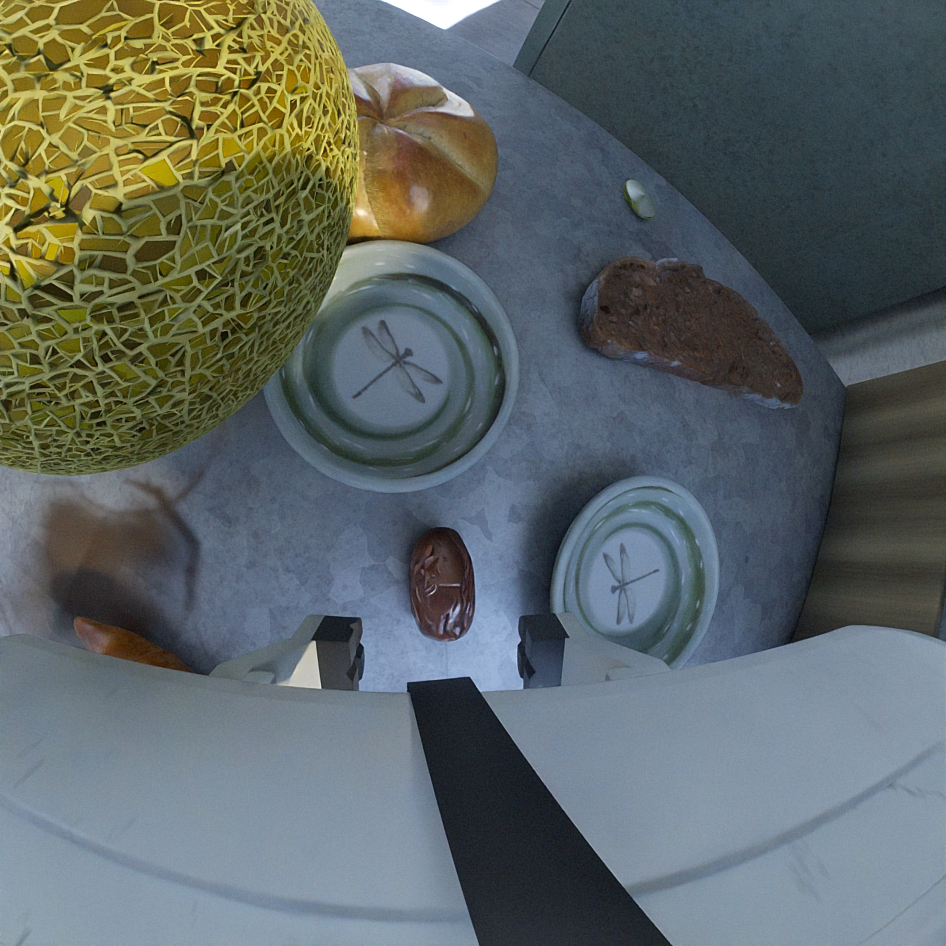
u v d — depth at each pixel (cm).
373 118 14.2
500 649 17.2
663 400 21.2
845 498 24.1
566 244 20.6
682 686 5.7
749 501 22.5
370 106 13.9
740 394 22.5
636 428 20.4
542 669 9.6
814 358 26.8
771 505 23.1
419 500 17.0
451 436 16.3
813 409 25.9
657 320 20.0
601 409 19.9
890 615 16.9
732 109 23.8
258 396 15.7
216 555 14.6
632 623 18.2
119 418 6.3
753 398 22.6
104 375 5.3
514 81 21.5
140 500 13.9
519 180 20.3
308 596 15.4
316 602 15.5
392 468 15.3
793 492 24.0
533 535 18.2
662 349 19.9
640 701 5.5
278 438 15.7
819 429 25.9
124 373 5.6
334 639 9.4
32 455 5.8
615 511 18.2
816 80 17.5
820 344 37.9
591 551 17.9
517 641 17.5
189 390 7.1
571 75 28.6
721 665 6.2
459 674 16.6
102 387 5.5
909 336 25.2
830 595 21.7
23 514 12.2
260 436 15.6
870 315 31.3
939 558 15.3
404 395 16.4
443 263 16.0
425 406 16.6
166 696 5.1
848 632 6.3
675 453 21.0
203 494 14.7
